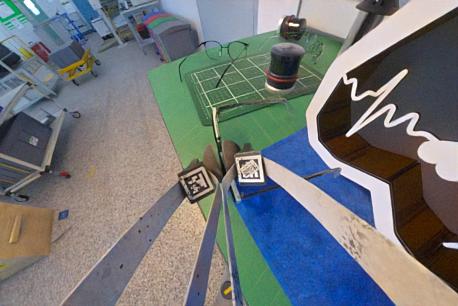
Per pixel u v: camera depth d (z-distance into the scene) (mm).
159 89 298
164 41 1197
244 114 228
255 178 85
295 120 211
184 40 1271
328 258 118
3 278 689
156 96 284
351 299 100
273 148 185
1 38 3731
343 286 105
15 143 835
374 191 114
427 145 69
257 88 258
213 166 103
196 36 1429
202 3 955
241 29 763
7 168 799
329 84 120
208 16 990
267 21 581
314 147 176
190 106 253
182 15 1449
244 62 318
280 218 141
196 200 85
